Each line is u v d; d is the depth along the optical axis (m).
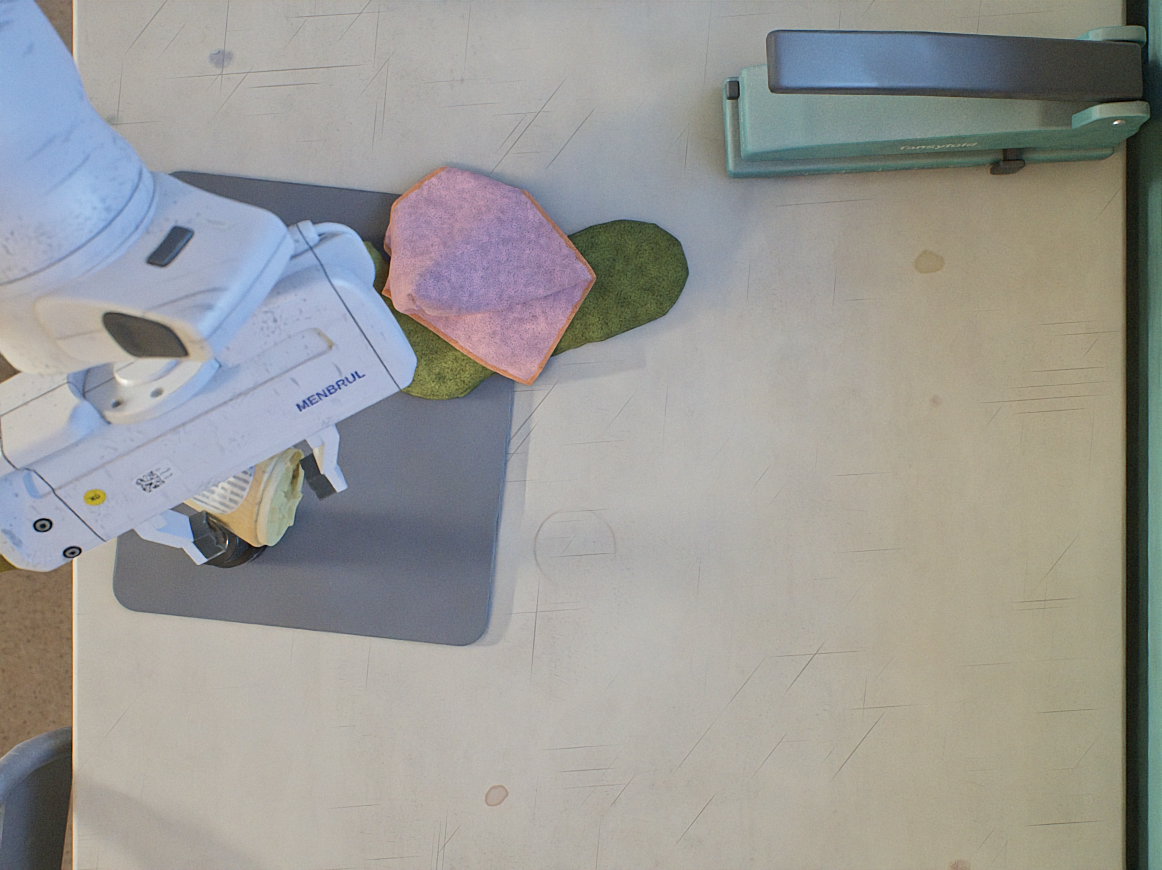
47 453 0.513
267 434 0.561
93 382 0.537
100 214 0.452
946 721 0.889
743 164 0.867
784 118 0.821
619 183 0.889
